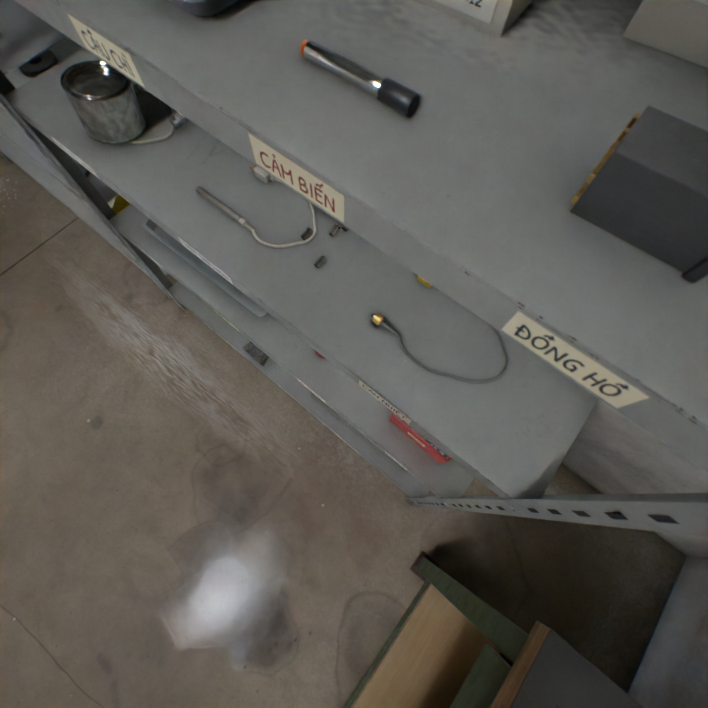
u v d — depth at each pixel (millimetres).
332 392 910
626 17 303
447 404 535
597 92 271
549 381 548
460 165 245
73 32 326
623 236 221
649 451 974
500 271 216
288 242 631
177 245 1055
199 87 269
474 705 525
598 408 982
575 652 449
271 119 258
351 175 241
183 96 283
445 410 532
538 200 235
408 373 551
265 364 1345
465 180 240
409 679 954
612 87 273
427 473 845
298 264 616
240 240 632
